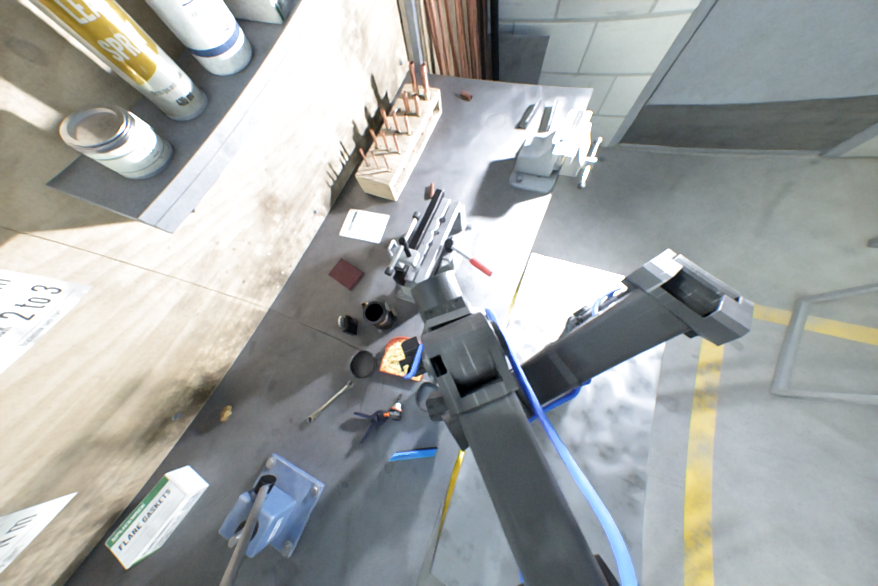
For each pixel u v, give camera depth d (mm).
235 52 440
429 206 659
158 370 606
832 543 1162
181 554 630
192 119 436
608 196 1729
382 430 639
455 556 560
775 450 1245
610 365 283
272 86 450
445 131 922
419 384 659
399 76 1003
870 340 1332
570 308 680
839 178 1564
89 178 417
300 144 715
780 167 1625
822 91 1415
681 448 1274
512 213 777
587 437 588
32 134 406
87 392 532
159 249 532
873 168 1559
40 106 405
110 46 367
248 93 423
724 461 1248
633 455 569
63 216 439
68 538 615
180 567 623
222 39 425
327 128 777
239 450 678
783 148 1617
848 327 1354
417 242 631
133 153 382
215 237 604
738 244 1523
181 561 626
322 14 496
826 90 1410
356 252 818
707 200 1624
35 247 432
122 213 390
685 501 1222
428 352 212
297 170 729
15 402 477
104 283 492
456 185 842
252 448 674
